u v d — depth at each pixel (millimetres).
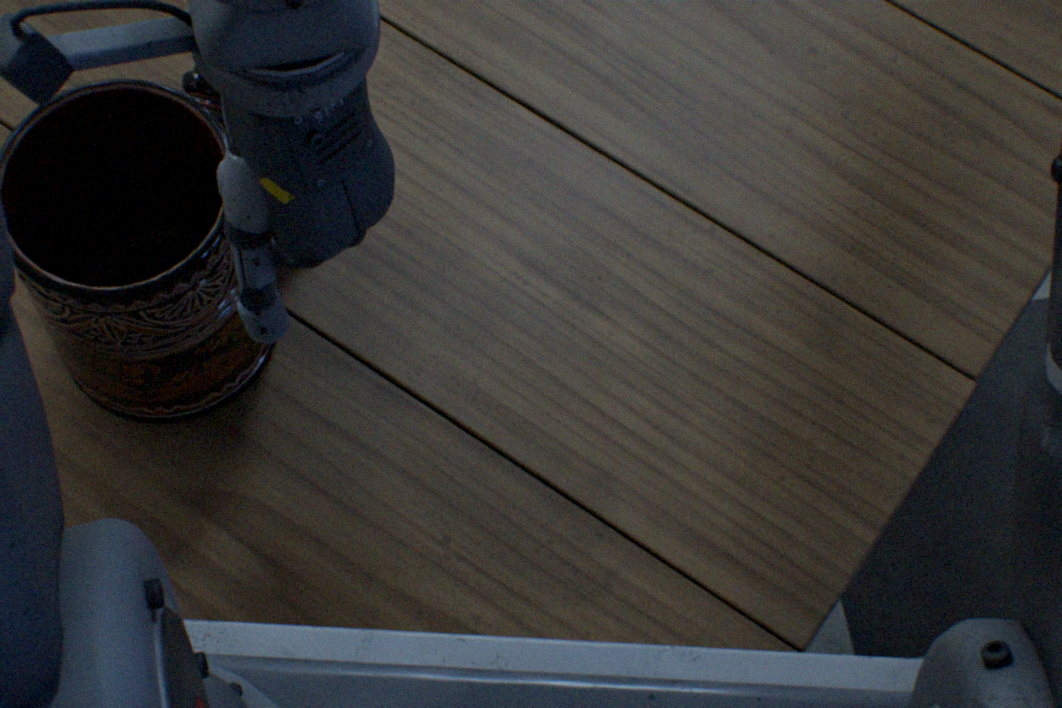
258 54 626
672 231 954
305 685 580
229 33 614
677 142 974
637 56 994
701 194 963
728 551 890
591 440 911
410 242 952
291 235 714
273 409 917
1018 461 407
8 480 354
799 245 951
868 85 987
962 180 966
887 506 898
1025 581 397
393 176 731
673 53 995
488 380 923
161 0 1008
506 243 952
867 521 895
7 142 815
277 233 717
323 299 940
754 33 1000
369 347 930
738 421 915
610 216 958
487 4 1007
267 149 684
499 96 985
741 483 903
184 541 891
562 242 952
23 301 939
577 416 916
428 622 876
